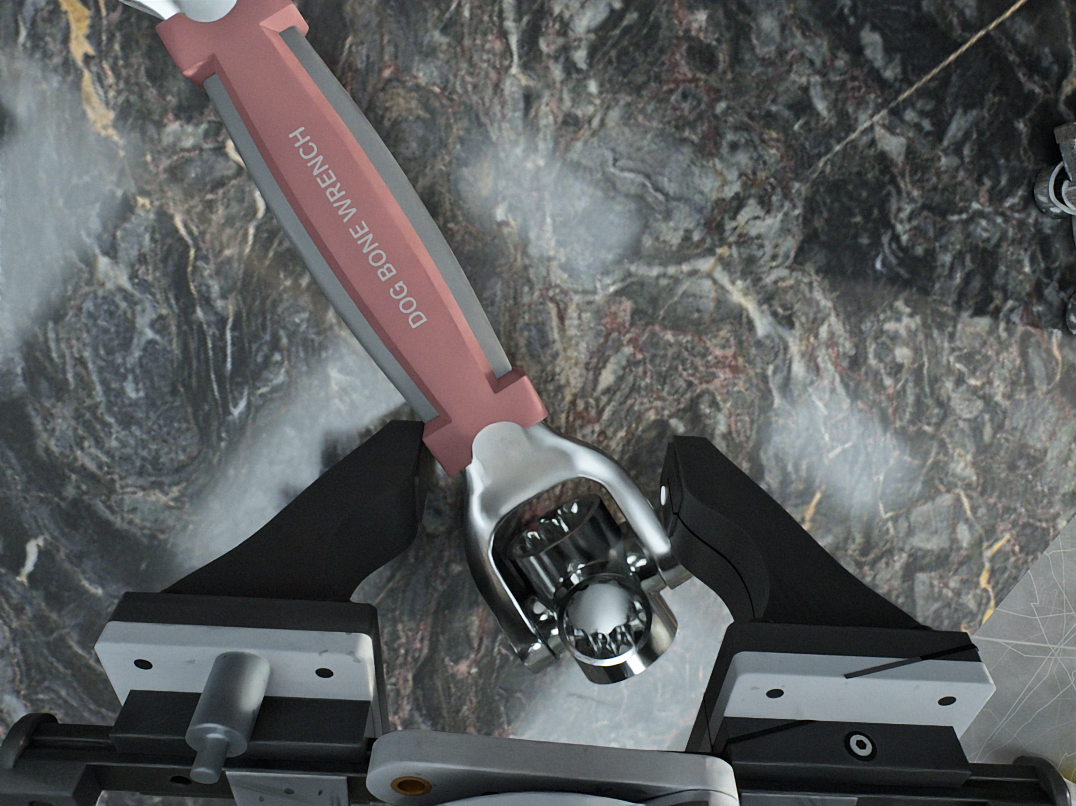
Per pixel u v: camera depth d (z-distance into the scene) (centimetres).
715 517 17.0
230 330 20.6
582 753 11.3
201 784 12.9
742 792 12.8
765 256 21.4
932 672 12.7
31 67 19.5
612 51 20.5
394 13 20.0
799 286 21.6
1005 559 23.0
